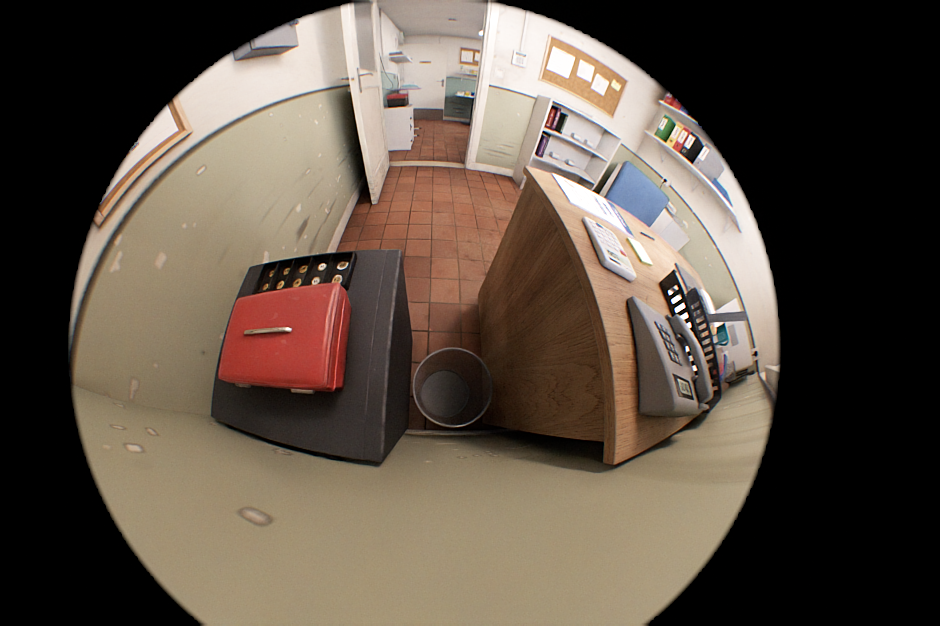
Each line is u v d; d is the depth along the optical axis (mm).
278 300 275
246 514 81
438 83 1535
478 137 1160
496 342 729
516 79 454
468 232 1207
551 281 367
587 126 629
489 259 1138
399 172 1490
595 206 315
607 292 235
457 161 1606
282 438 287
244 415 294
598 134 645
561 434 308
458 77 1370
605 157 773
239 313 269
